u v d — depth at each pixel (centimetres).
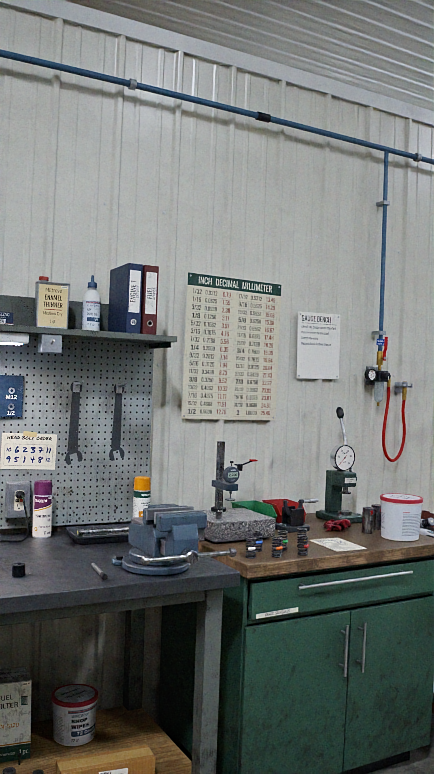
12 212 253.0
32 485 253.5
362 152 331.0
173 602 207.8
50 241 258.1
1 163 250.3
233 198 297.5
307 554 237.3
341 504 305.2
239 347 298.1
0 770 219.5
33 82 254.8
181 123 284.7
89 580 196.9
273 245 307.3
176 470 287.5
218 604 214.7
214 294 291.6
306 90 314.5
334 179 323.2
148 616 282.9
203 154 290.0
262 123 303.6
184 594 209.5
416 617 259.7
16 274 254.3
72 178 263.0
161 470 283.1
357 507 331.9
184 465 289.2
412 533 262.4
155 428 282.5
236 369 297.6
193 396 288.0
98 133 267.5
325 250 319.2
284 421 312.3
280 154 306.3
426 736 264.3
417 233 348.6
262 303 303.1
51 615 189.9
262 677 226.9
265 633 227.0
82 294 266.5
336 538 263.0
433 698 289.0
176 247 285.0
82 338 254.2
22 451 251.3
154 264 280.2
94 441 264.5
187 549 194.4
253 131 301.5
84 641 270.0
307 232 316.2
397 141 341.1
